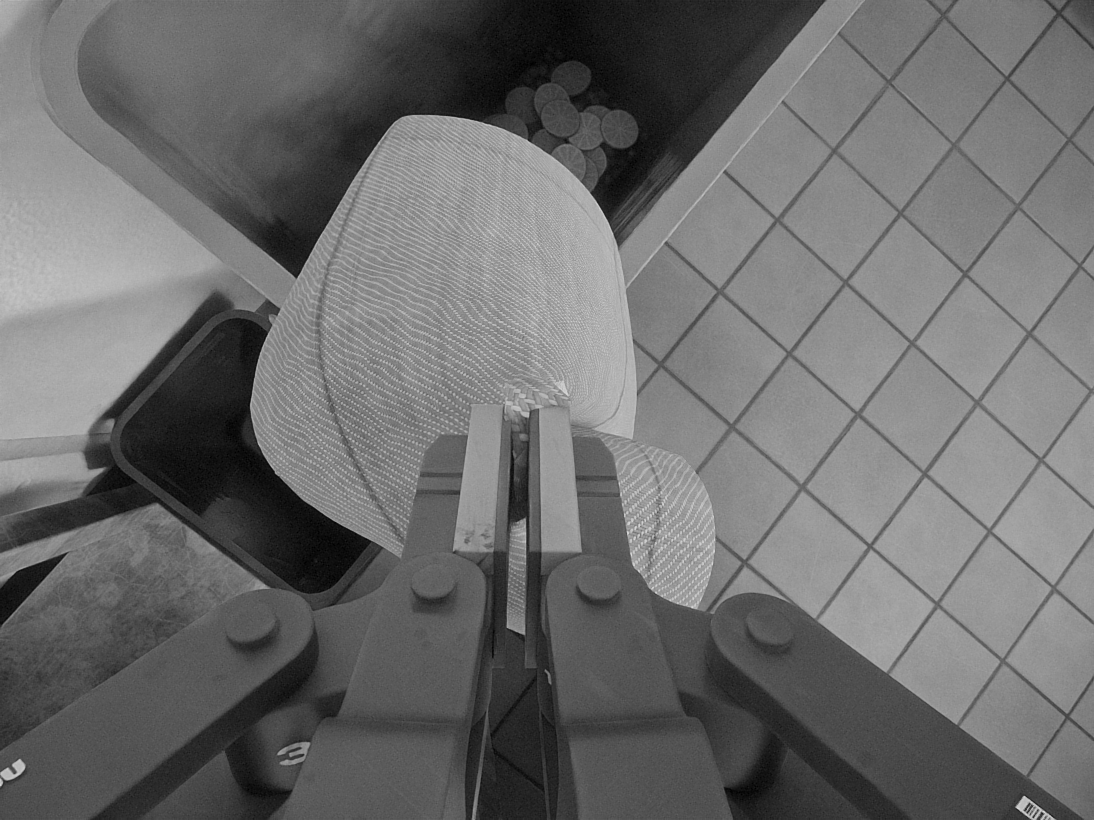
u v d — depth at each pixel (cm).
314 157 61.5
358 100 61.0
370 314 15.9
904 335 123.0
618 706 6.9
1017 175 126.7
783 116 120.0
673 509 15.0
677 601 14.9
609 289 22.3
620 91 92.7
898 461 122.2
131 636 84.5
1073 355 127.8
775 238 119.4
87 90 33.6
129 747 6.4
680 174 37.5
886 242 122.6
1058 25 128.4
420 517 9.9
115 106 36.2
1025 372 126.3
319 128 58.6
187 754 6.5
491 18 73.3
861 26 122.5
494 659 9.9
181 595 85.4
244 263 33.9
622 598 8.1
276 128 52.9
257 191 57.1
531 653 9.8
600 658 7.4
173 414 83.4
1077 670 126.8
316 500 16.8
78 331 59.8
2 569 58.2
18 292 49.4
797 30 40.5
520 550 13.3
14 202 43.0
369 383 15.1
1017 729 124.7
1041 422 126.6
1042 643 125.8
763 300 118.9
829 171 121.2
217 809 7.9
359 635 8.1
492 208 19.6
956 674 123.1
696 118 66.7
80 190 47.2
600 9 82.1
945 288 124.2
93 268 55.0
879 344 122.1
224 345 81.7
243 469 97.1
